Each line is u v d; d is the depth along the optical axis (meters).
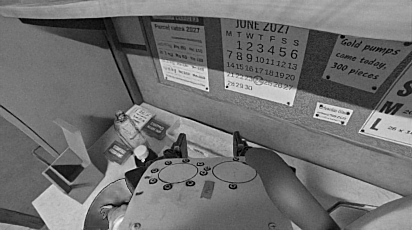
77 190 0.523
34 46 0.507
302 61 0.398
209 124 0.775
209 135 0.723
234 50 0.477
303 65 0.403
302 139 0.561
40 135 0.589
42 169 1.200
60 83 0.611
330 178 0.534
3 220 1.078
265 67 0.461
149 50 0.644
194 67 0.592
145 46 0.664
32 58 0.511
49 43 0.541
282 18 0.108
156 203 0.095
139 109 0.878
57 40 0.560
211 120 0.749
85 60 0.676
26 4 0.345
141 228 0.079
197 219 0.081
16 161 1.051
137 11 0.165
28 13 0.308
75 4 0.209
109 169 0.648
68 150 0.611
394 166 0.441
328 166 0.572
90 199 0.562
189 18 0.480
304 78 0.422
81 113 0.723
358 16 0.085
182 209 0.089
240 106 0.596
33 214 1.220
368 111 0.380
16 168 1.060
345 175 0.533
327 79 0.390
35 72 0.529
